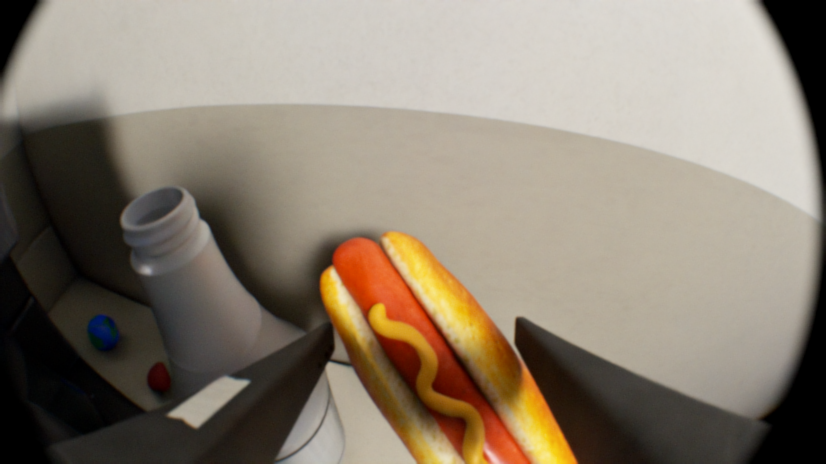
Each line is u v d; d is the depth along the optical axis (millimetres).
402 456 216
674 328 207
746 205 135
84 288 311
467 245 191
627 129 134
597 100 130
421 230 190
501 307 217
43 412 57
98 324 235
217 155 181
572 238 176
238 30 135
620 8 102
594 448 51
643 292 190
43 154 212
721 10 80
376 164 170
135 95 162
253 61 145
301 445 134
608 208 160
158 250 81
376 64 139
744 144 115
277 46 139
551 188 160
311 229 203
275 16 130
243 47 140
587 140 142
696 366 238
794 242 132
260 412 64
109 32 135
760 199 129
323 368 113
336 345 278
